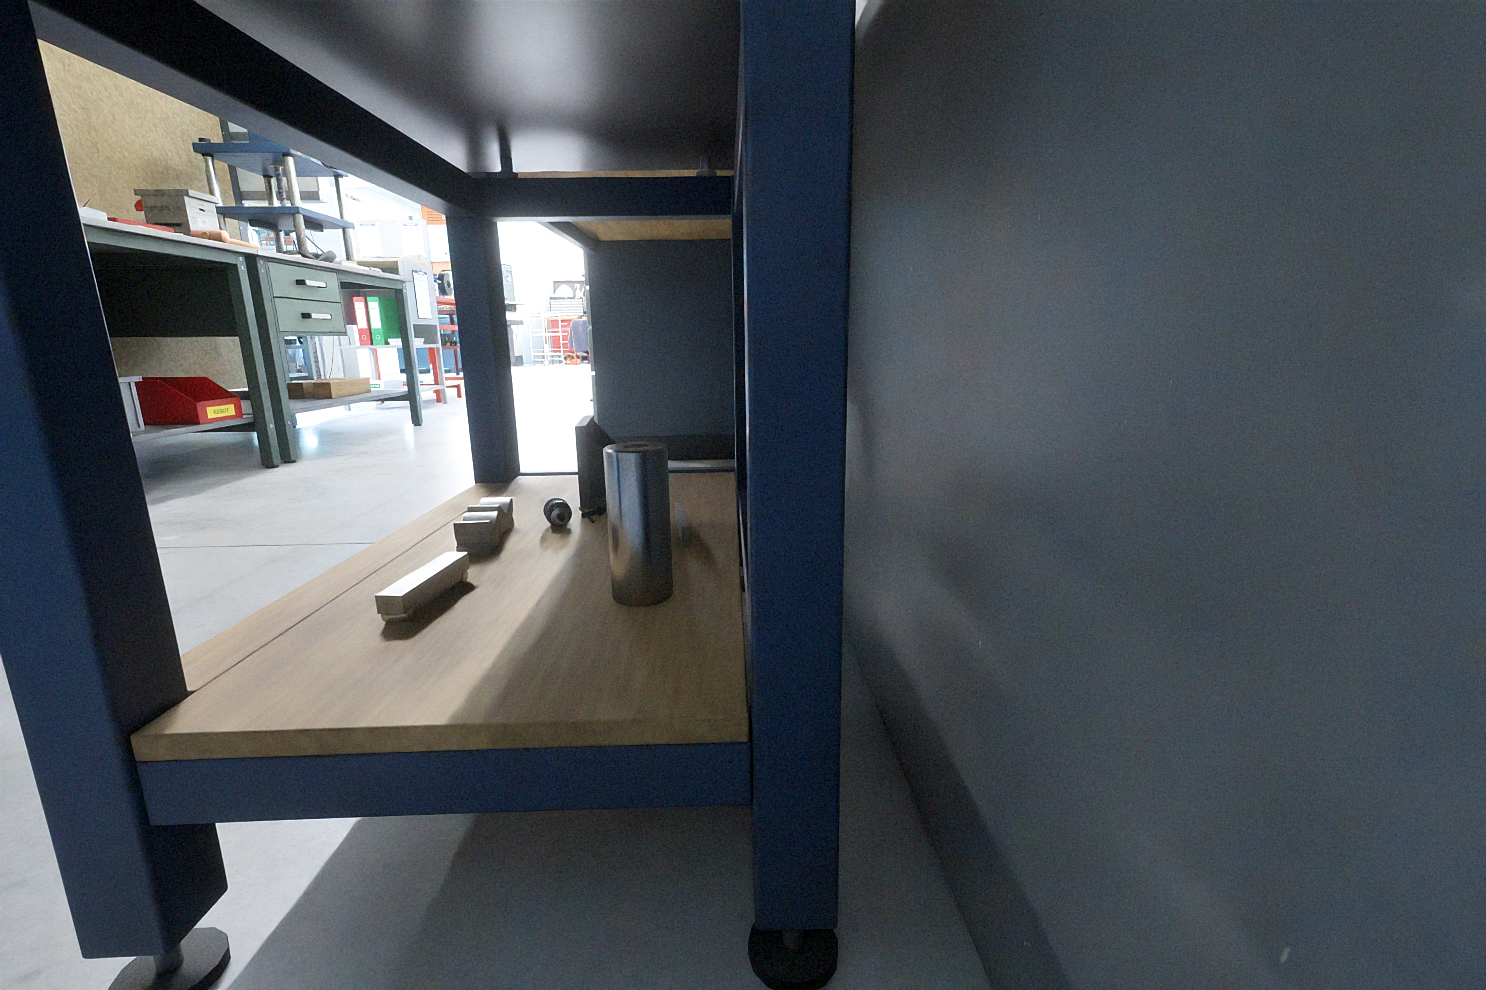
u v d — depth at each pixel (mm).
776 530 427
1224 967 262
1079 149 353
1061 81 371
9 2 396
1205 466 264
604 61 748
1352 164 202
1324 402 212
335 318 3061
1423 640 184
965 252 520
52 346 413
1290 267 224
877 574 853
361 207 7644
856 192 942
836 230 388
